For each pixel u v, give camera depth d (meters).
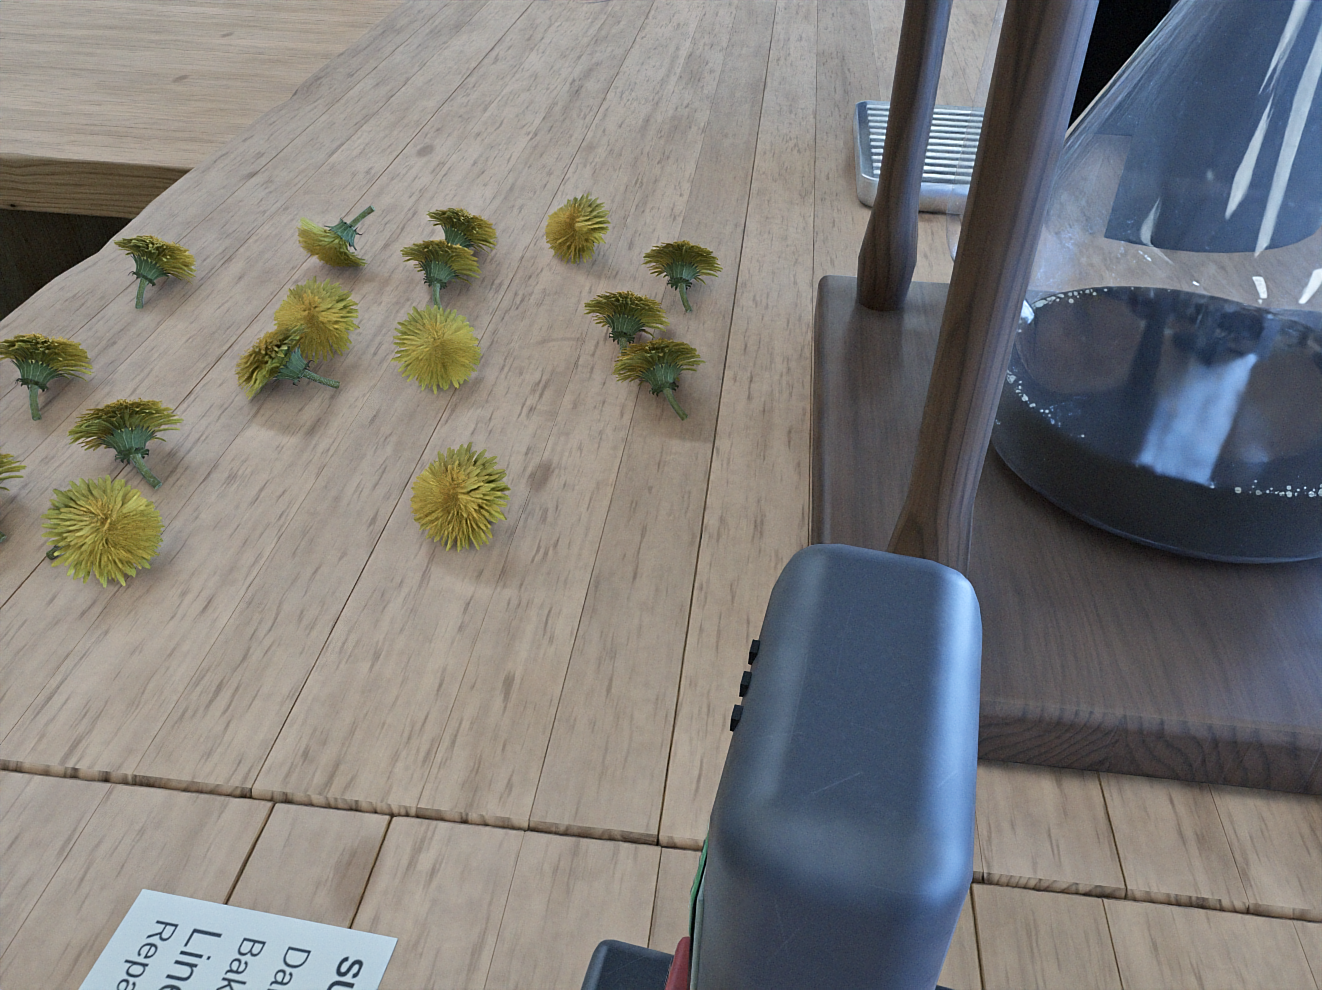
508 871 0.292
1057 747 0.310
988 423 0.273
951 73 0.887
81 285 0.553
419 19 0.976
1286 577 0.350
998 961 0.275
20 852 0.292
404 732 0.329
